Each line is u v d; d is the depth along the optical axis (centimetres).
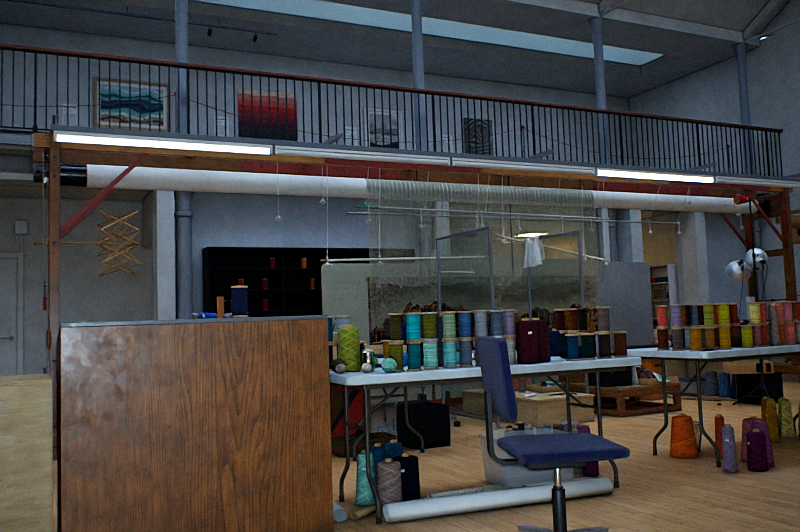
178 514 339.1
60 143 651.3
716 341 512.8
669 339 558.1
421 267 900.8
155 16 1297.3
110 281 1109.5
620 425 686.9
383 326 789.2
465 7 1306.9
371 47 1482.5
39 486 323.6
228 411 352.5
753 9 1480.6
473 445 607.7
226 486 349.2
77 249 1094.0
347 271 860.3
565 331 500.7
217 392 351.1
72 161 710.2
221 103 1449.9
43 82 1318.4
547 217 888.9
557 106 1263.9
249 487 353.6
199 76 1436.2
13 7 1238.6
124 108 1370.8
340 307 853.0
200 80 1436.4
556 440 316.4
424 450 592.5
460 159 771.5
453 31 1471.0
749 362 827.8
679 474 471.1
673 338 503.4
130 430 333.6
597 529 321.9
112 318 1106.3
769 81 1525.0
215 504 346.4
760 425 483.8
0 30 1296.1
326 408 372.8
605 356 444.5
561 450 291.6
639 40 1493.4
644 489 434.7
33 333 1060.3
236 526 349.5
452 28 1455.6
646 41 1500.1
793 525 351.0
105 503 326.7
